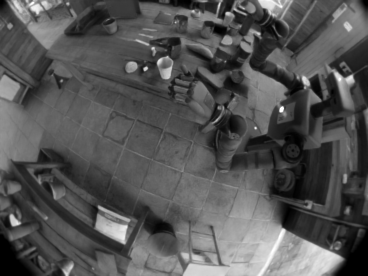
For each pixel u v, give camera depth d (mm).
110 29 724
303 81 514
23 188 408
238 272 946
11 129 1149
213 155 1387
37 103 1348
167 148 1371
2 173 306
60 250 340
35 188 467
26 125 1228
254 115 1563
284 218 1195
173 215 1176
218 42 809
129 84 1276
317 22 1206
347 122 287
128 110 1447
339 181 515
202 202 1237
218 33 841
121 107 1451
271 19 254
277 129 577
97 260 364
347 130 275
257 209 1235
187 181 1291
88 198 915
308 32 1506
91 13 862
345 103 217
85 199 907
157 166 1310
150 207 1182
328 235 486
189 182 1290
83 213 863
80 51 716
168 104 1247
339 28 626
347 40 551
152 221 1137
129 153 1321
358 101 631
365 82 516
